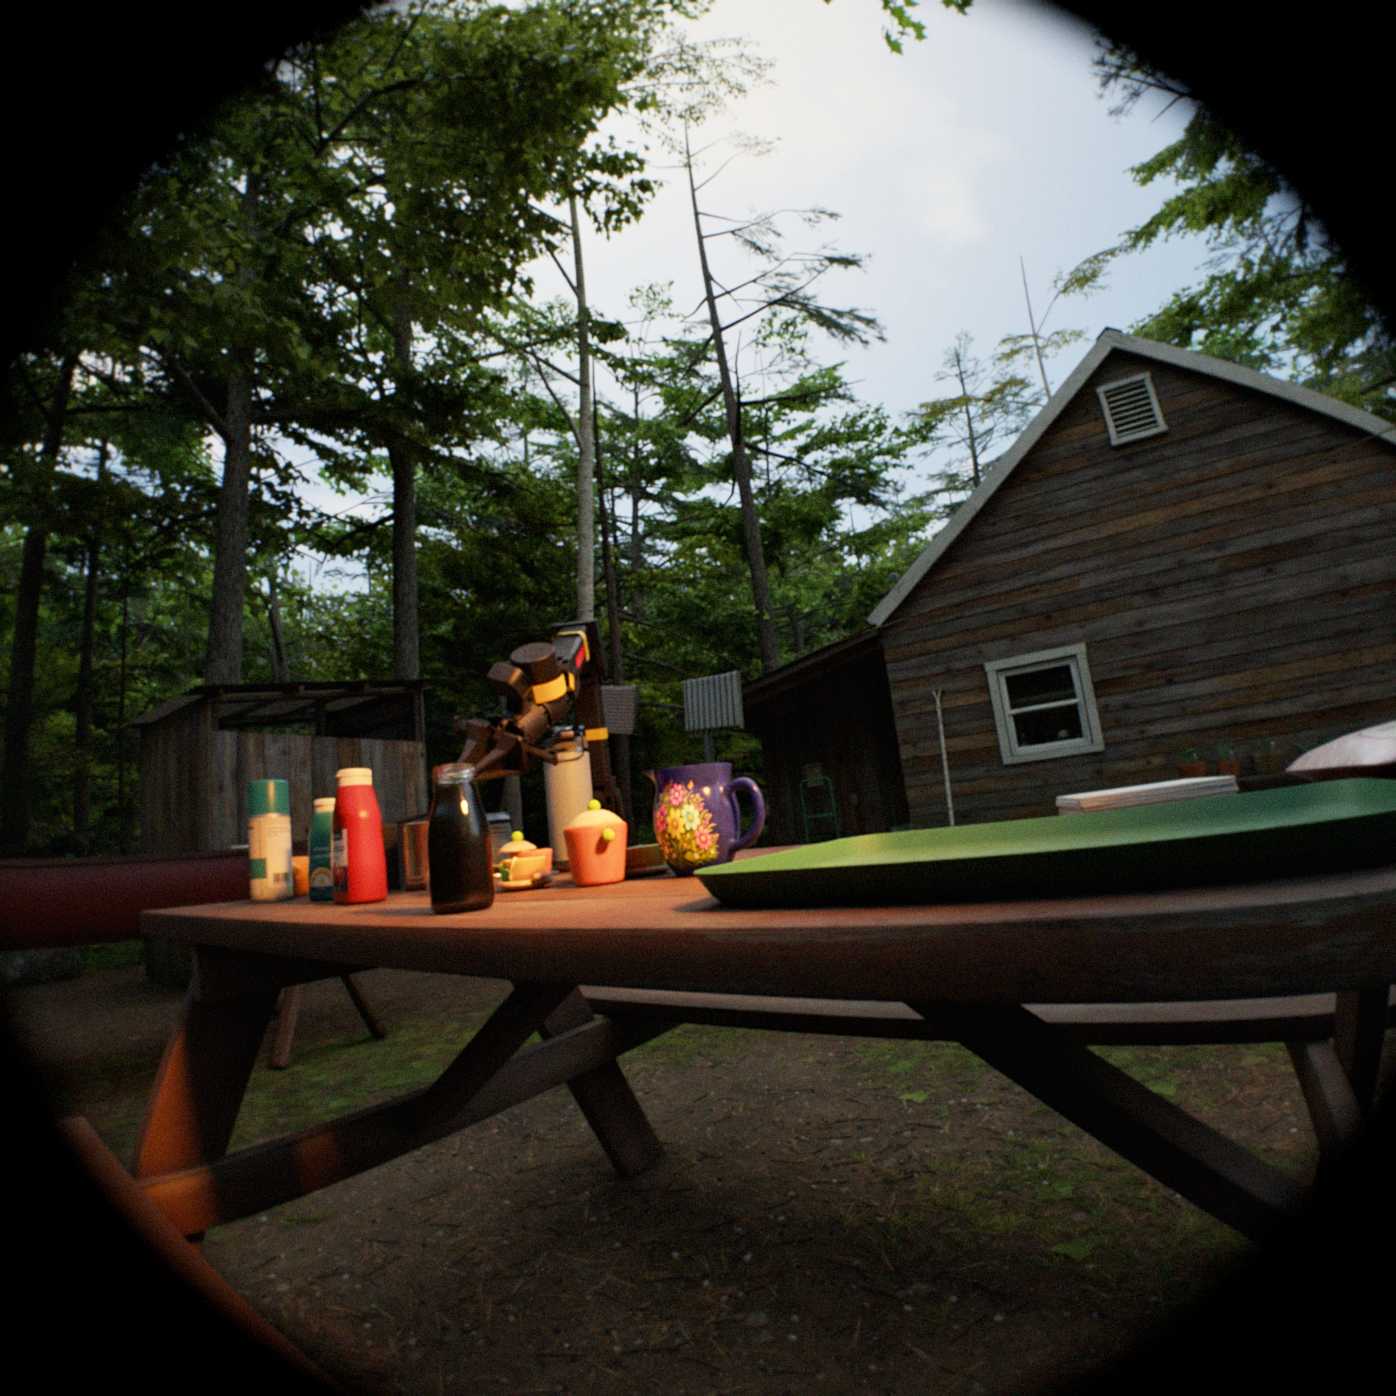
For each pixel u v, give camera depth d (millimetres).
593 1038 1451
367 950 583
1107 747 6360
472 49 5334
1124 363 6476
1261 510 5766
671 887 644
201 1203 787
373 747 5336
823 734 9667
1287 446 5660
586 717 1281
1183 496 6137
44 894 1971
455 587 17455
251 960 933
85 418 11488
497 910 605
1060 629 6670
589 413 10586
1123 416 6466
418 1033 2913
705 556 16399
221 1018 911
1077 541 6635
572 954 439
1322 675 5431
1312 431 5538
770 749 10087
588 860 758
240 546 7172
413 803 5558
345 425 10166
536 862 826
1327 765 596
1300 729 5495
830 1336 910
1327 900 226
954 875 355
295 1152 916
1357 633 5290
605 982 422
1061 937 280
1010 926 292
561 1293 1082
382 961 568
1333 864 263
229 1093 893
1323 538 5475
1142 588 6290
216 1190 810
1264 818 498
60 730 22470
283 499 11532
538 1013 969
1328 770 597
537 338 11058
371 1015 2836
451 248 7235
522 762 901
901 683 7480
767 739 10127
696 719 4015
